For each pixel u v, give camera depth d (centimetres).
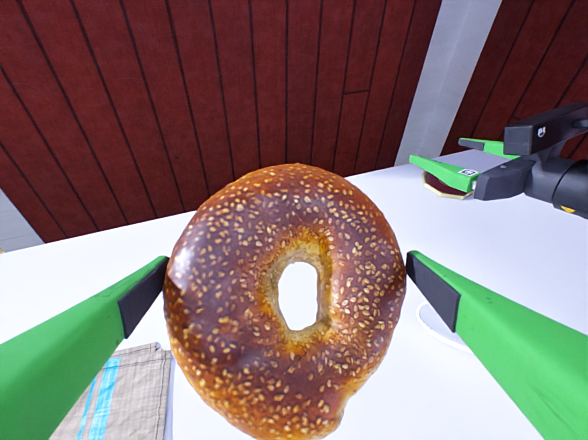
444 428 33.1
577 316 42.6
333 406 10.5
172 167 97.7
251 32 79.5
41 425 6.2
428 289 10.9
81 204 96.4
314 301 44.1
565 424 5.7
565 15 71.4
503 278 47.0
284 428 10.1
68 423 33.0
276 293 12.3
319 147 110.5
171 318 10.9
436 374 37.1
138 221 107.3
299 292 45.1
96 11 67.4
